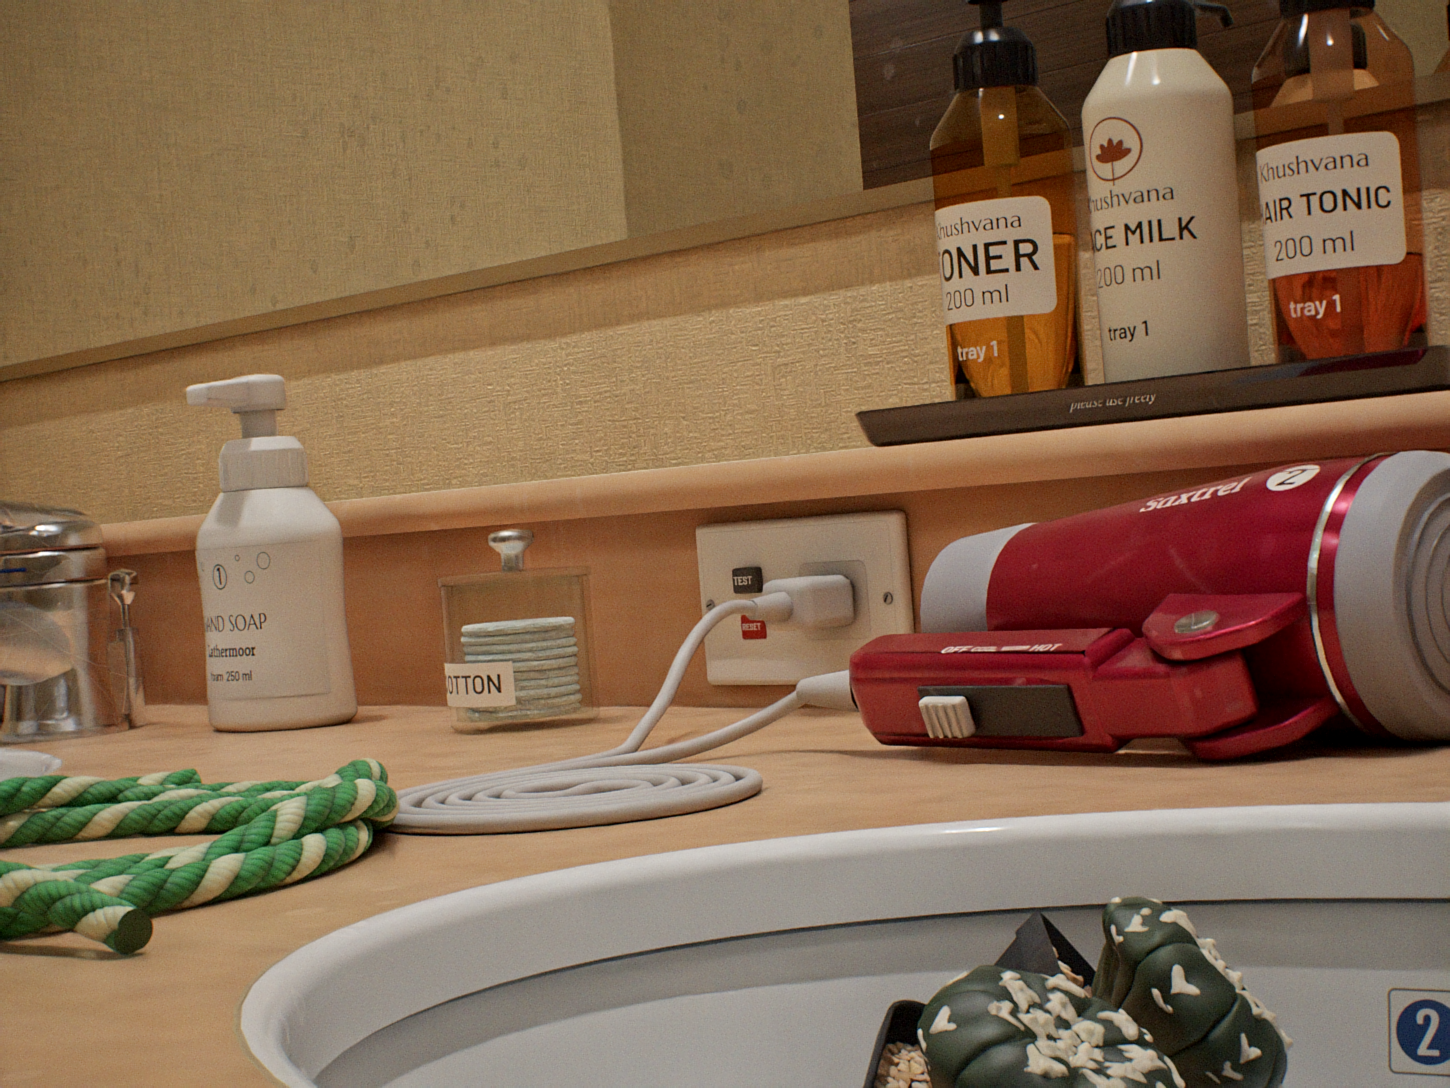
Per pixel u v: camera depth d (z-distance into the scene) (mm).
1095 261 944
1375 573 700
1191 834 624
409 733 1070
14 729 1202
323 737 1086
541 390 1325
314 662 1143
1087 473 904
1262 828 619
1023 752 797
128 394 1633
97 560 1218
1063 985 521
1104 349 943
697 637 951
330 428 1469
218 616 1155
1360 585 701
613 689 1130
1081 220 1056
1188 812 628
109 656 1243
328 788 649
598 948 607
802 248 1177
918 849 634
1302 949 617
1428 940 604
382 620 1256
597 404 1292
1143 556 768
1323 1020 613
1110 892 629
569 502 1112
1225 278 923
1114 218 928
